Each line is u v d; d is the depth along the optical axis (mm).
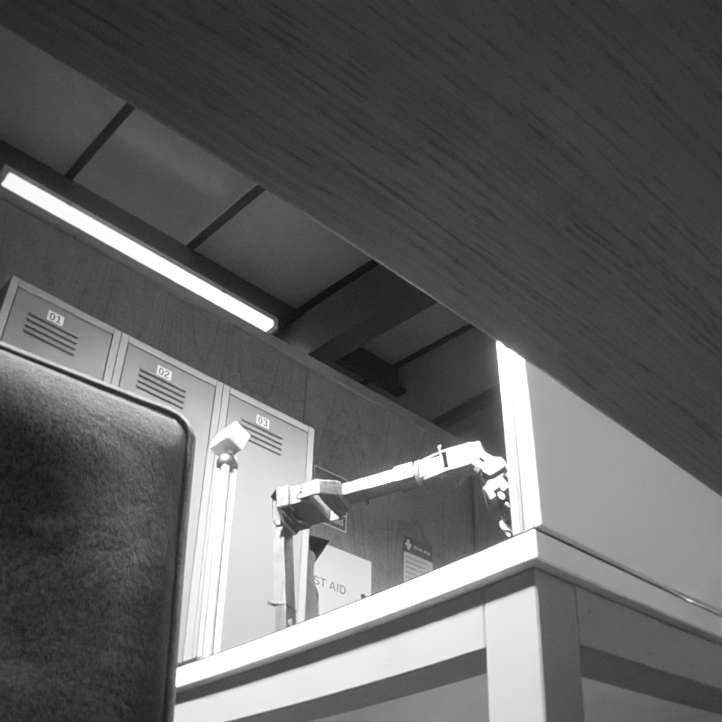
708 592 738
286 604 1428
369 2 208
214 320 2932
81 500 568
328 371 3209
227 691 817
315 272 4459
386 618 683
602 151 243
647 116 232
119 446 615
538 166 249
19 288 1894
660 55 216
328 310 4213
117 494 589
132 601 548
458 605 638
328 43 218
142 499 602
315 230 4196
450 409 4593
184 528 619
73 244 2642
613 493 689
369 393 3318
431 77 226
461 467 1453
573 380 333
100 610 531
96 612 529
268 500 2142
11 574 512
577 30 212
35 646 494
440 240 275
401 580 3000
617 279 287
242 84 229
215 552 988
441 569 654
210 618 941
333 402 3168
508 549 610
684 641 702
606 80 224
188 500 636
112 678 508
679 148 241
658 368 325
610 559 645
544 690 545
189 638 1806
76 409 607
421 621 660
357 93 231
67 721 475
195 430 2080
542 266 283
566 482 645
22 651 487
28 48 3344
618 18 208
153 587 566
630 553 667
